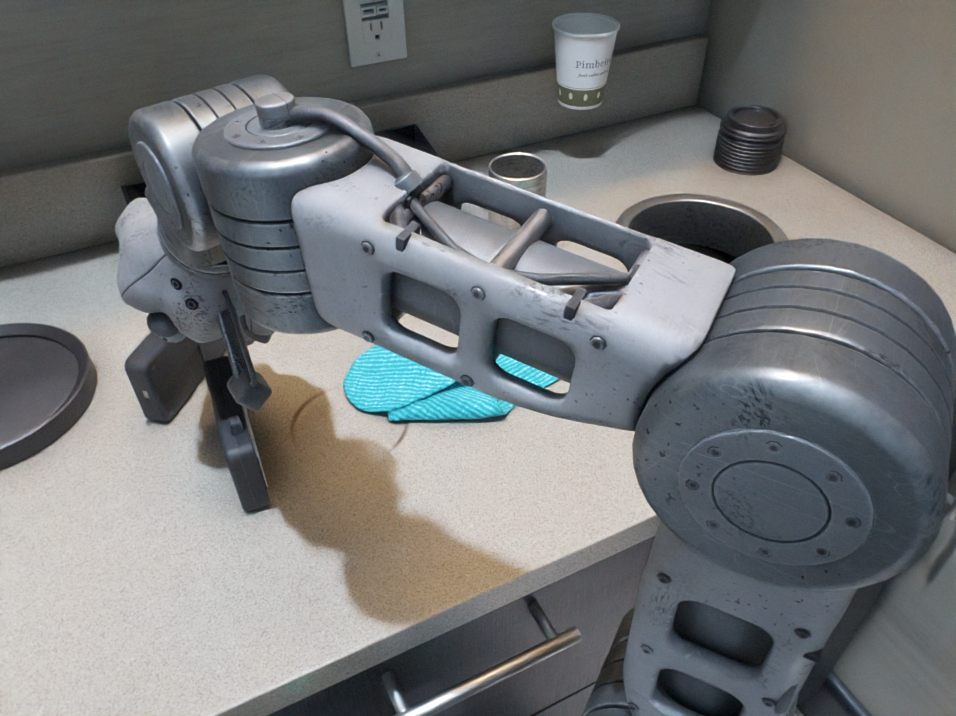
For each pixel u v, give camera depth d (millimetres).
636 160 1025
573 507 593
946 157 839
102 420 664
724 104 1117
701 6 1077
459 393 670
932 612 1059
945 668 1069
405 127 931
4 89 755
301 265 304
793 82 993
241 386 472
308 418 665
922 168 868
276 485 610
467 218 295
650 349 248
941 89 821
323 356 727
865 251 264
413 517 586
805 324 234
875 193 934
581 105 940
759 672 317
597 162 1021
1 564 556
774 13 987
